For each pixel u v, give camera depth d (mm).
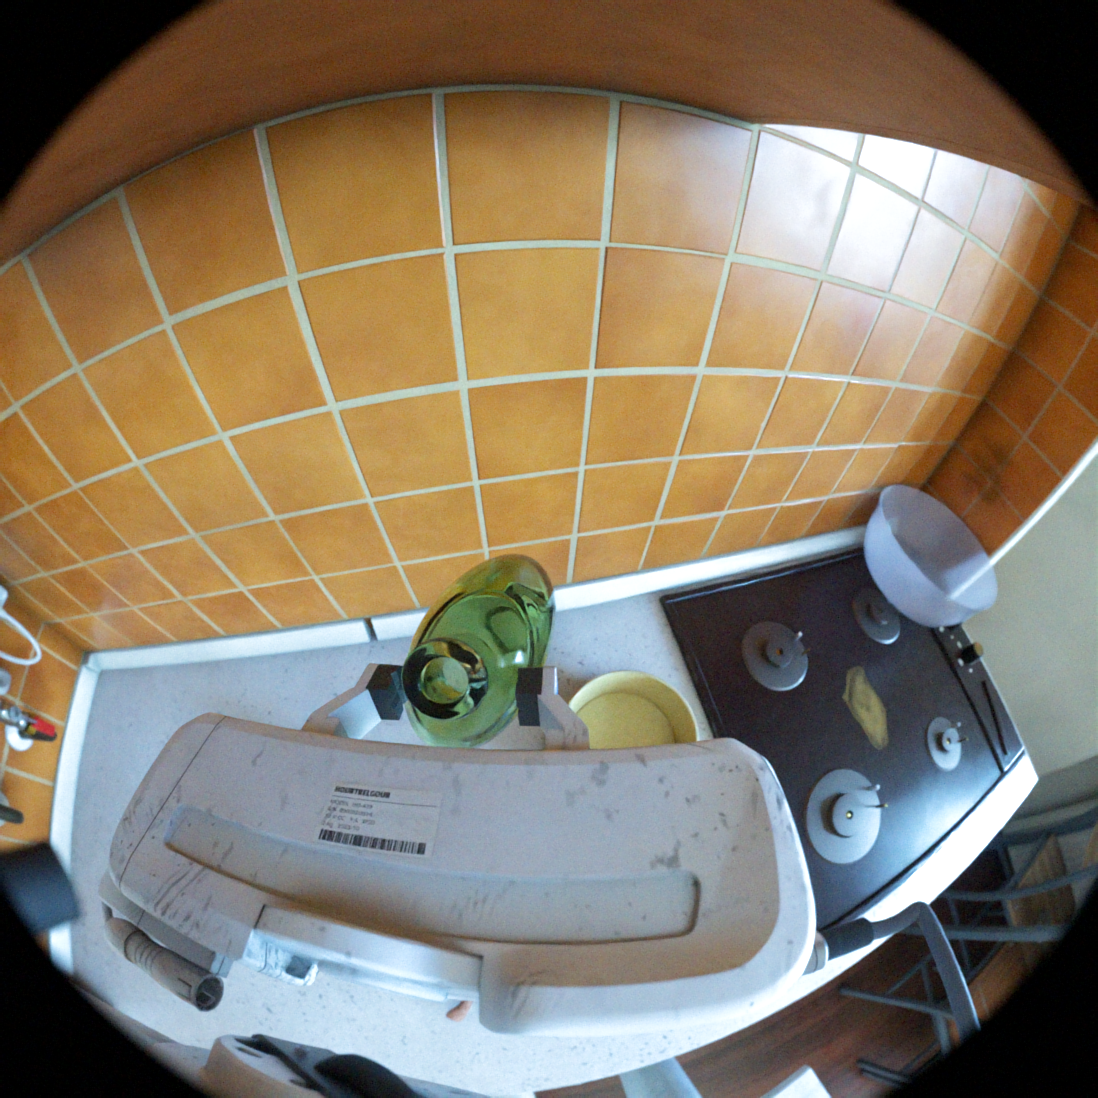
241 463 276
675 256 229
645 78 106
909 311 276
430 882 71
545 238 208
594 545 476
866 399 369
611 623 529
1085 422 237
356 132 132
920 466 511
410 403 281
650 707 450
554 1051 209
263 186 137
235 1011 181
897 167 162
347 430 284
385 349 243
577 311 253
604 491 406
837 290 258
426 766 99
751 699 455
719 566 568
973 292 253
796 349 306
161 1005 149
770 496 478
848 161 166
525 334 260
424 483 345
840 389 352
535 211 193
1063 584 612
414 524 382
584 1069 194
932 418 418
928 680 450
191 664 452
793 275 246
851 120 84
